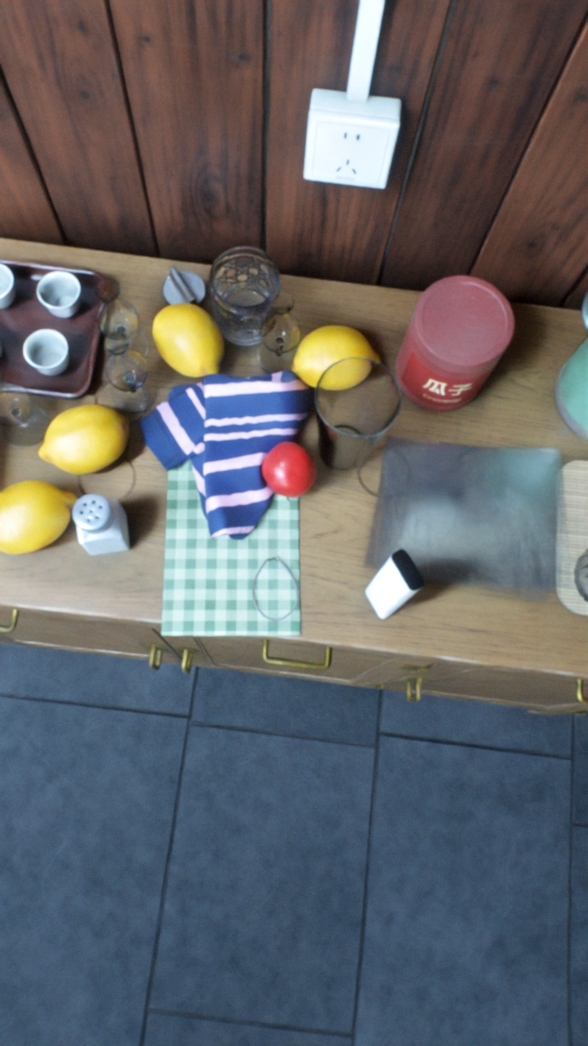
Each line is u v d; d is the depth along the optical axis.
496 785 1.644
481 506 0.904
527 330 0.968
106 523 0.785
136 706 1.663
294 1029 1.511
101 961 1.529
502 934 1.567
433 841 1.610
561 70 0.695
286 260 1.004
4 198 0.952
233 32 0.689
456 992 1.536
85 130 0.825
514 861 1.605
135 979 1.523
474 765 1.654
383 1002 1.527
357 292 0.975
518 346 0.962
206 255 1.015
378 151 0.757
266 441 0.877
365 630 0.860
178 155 0.845
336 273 1.018
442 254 0.955
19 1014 1.500
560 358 0.959
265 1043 1.501
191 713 1.667
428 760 1.653
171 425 0.906
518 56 0.677
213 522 0.858
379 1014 1.521
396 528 0.893
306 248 0.975
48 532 0.825
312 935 1.555
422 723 1.674
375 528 0.892
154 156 0.851
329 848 1.600
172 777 1.626
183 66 0.731
